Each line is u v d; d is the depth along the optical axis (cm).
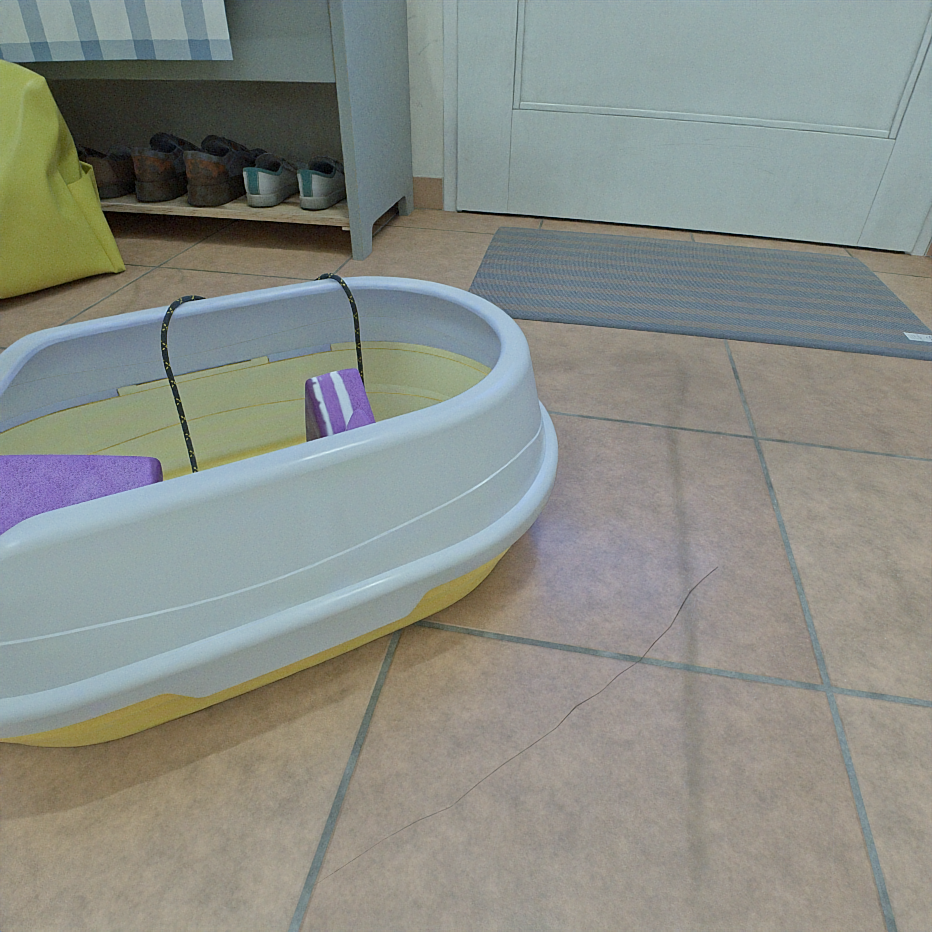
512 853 35.0
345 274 106.5
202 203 111.9
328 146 135.7
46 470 40.9
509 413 43.0
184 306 51.6
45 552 30.1
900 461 66.8
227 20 91.7
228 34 88.7
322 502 36.2
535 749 40.1
